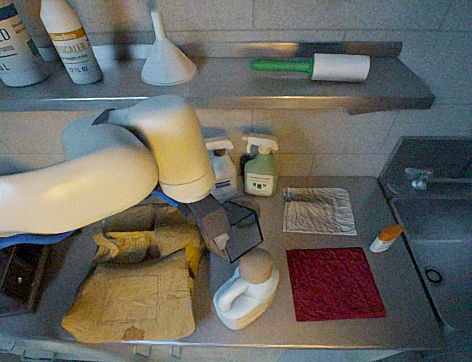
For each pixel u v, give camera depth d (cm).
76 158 22.7
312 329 64.3
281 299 69.5
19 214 21.9
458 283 100.3
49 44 65.6
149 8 59.2
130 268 70.5
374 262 76.0
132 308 65.2
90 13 60.1
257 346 62.1
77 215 24.1
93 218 25.5
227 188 89.4
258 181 87.7
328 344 61.9
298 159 94.6
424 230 107.6
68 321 60.4
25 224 22.6
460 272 103.4
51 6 46.5
